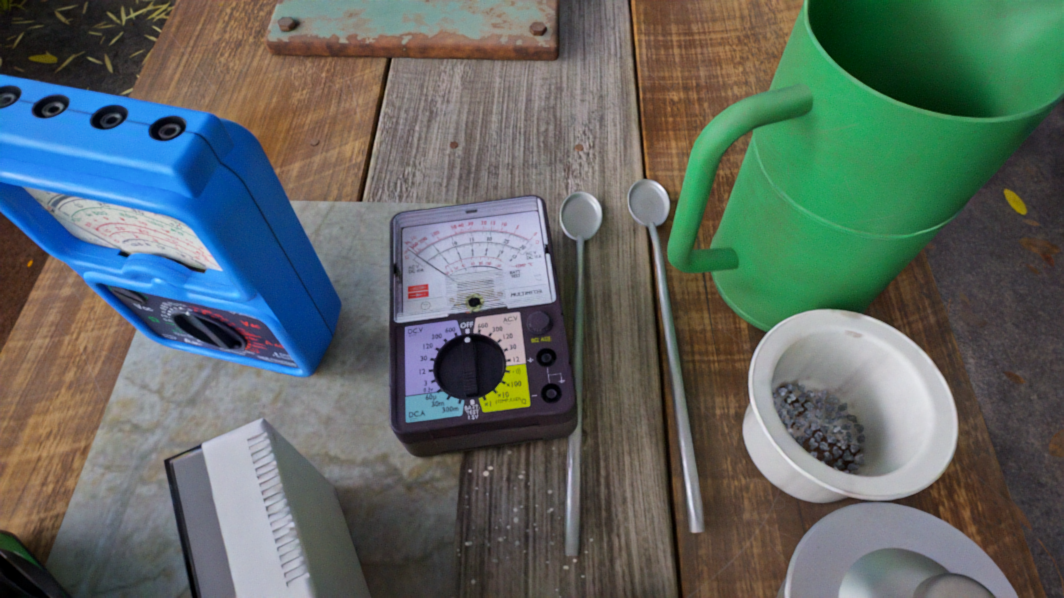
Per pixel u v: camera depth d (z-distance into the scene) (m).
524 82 0.490
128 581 0.306
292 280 0.302
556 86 0.488
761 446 0.320
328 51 0.495
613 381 0.364
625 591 0.308
